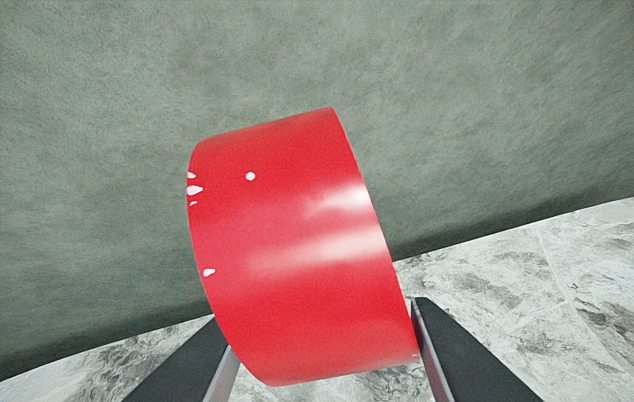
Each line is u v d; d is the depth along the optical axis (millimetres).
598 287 486
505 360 424
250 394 416
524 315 462
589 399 399
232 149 110
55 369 457
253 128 122
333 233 90
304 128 109
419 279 511
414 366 426
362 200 90
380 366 110
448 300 485
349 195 91
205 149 115
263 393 416
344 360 102
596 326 449
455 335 101
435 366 91
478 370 88
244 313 93
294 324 93
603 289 483
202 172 105
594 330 446
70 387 440
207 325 112
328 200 92
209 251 93
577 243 538
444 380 86
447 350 95
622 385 409
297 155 100
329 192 92
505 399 80
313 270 90
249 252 92
